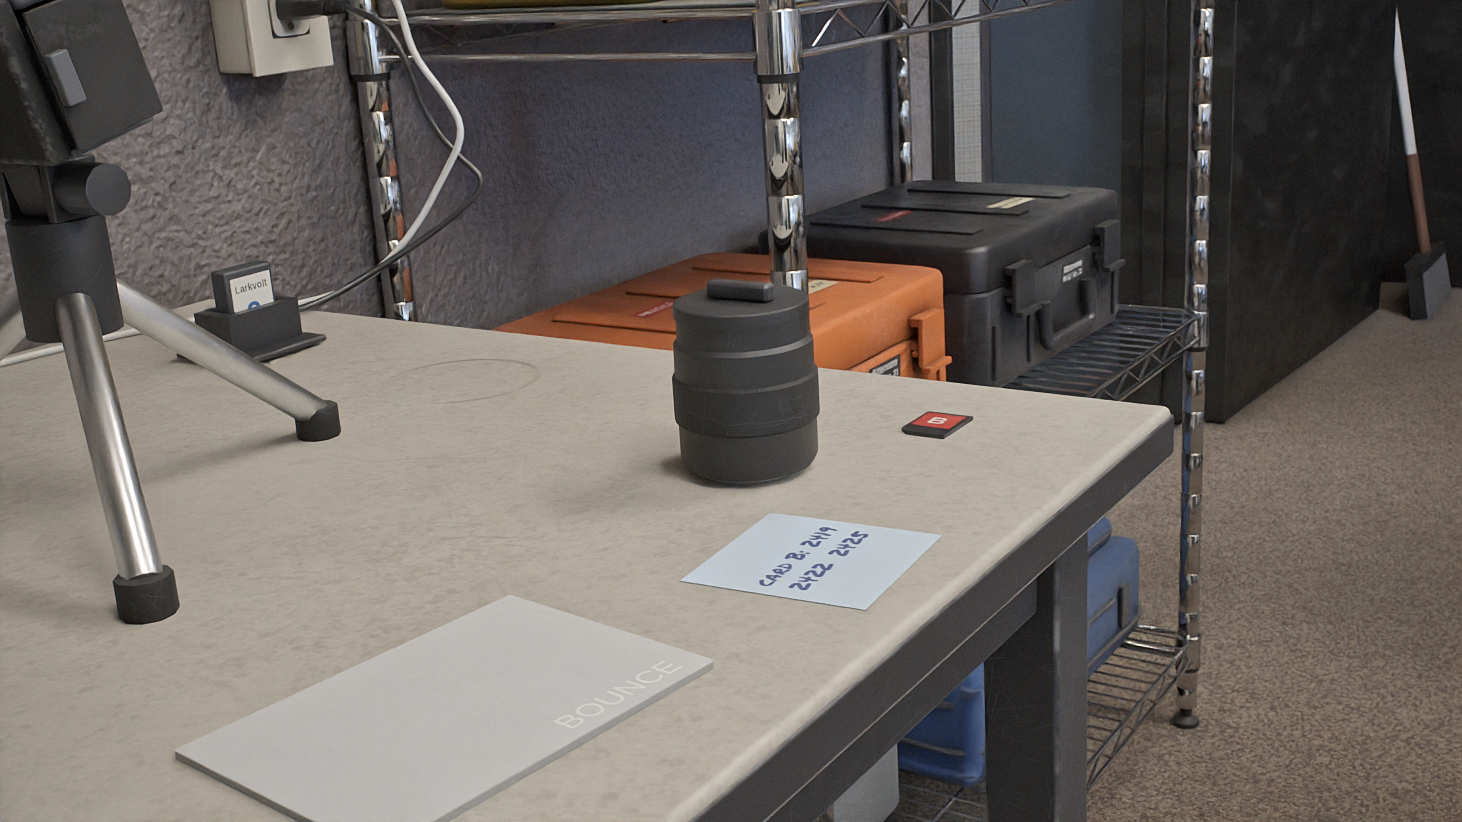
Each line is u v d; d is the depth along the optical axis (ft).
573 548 2.138
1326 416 10.100
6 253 3.359
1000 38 10.367
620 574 2.043
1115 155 10.165
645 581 2.016
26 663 1.895
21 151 2.041
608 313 4.410
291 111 3.946
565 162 4.836
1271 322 10.482
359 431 2.702
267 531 2.270
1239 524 8.492
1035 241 5.227
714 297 2.338
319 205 4.053
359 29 3.998
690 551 2.102
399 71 4.230
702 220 5.473
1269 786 6.022
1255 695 6.701
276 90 3.900
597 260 5.018
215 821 1.527
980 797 6.072
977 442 2.452
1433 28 12.552
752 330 2.245
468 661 1.802
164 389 3.037
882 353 4.423
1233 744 6.331
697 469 2.333
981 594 2.008
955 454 2.406
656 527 2.193
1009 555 2.071
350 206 4.140
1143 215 9.880
